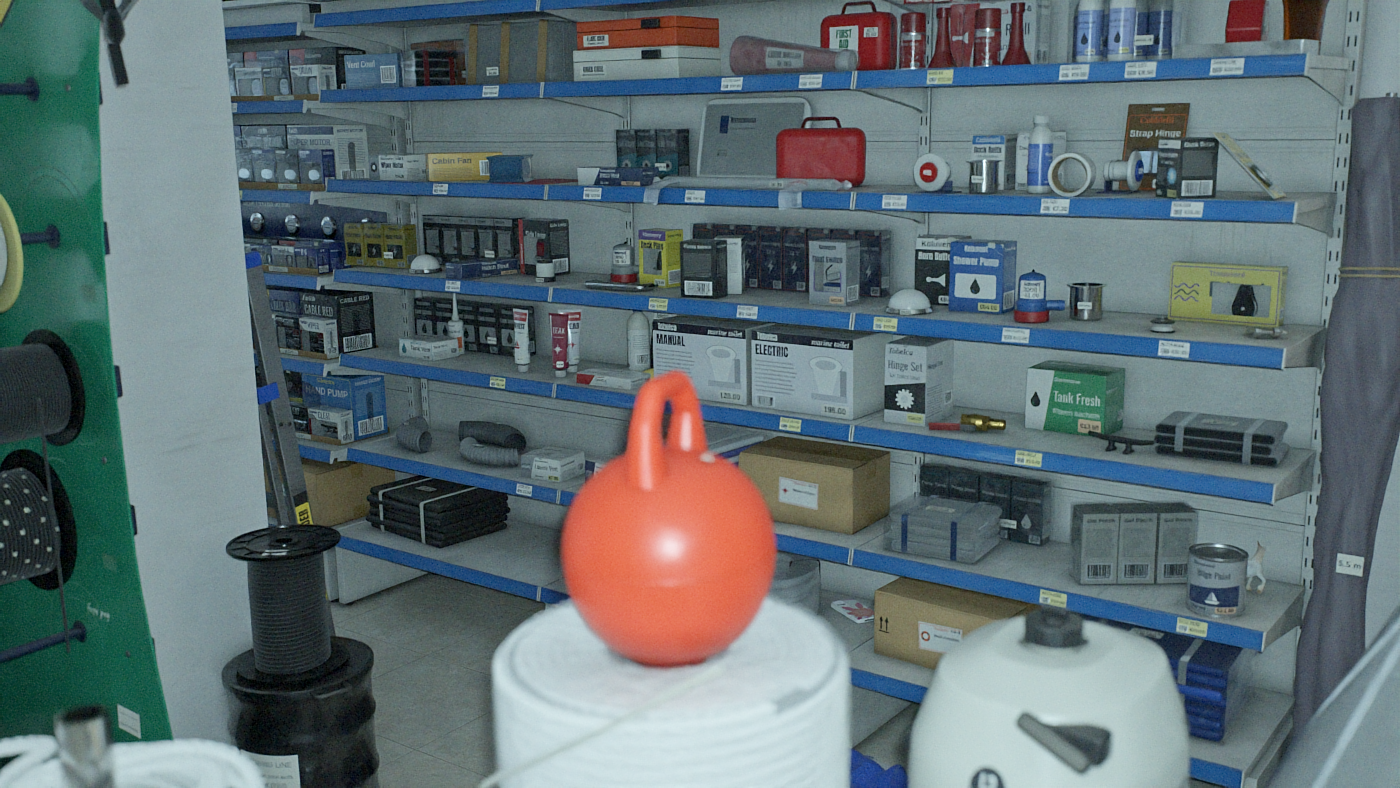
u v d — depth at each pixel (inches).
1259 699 123.01
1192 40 119.31
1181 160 109.43
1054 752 50.06
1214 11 117.83
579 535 46.86
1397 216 108.46
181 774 50.99
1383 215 109.01
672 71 139.13
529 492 158.35
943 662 57.28
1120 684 54.19
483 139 172.47
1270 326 116.68
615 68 143.29
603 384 151.50
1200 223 121.61
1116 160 125.07
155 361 116.92
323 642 122.19
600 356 167.16
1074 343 115.58
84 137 93.68
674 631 46.05
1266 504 122.54
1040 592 121.70
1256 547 123.75
